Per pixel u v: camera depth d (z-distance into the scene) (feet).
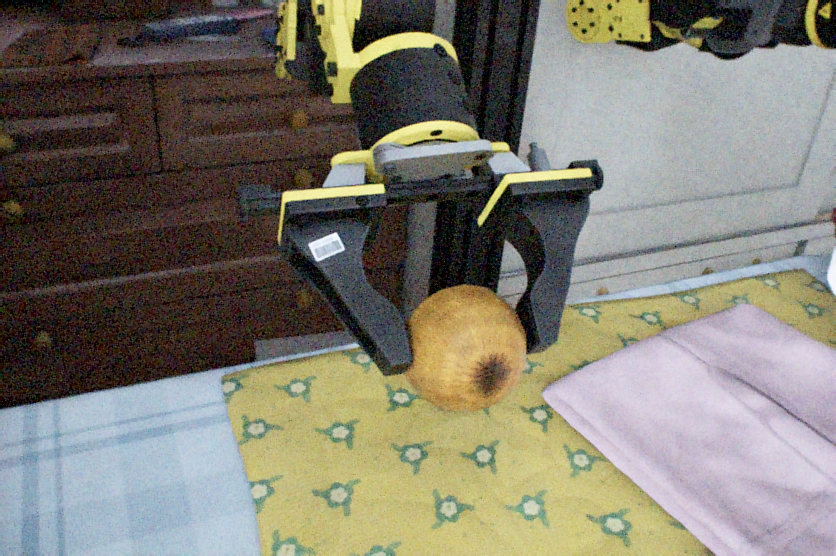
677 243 4.372
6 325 3.886
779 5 2.002
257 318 4.533
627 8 2.413
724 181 4.298
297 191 1.003
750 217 4.522
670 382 1.301
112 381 4.328
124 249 3.942
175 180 3.857
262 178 4.048
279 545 1.001
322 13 1.195
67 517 1.016
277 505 1.059
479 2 2.151
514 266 3.941
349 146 4.158
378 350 0.998
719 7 2.106
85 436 1.149
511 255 3.893
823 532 1.049
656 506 1.109
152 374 4.416
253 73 3.733
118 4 4.042
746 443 1.188
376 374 1.325
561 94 3.494
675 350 1.353
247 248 4.247
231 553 0.989
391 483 1.113
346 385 1.294
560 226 1.112
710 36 2.178
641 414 1.241
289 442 1.167
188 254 4.114
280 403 1.243
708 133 4.047
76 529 1.000
